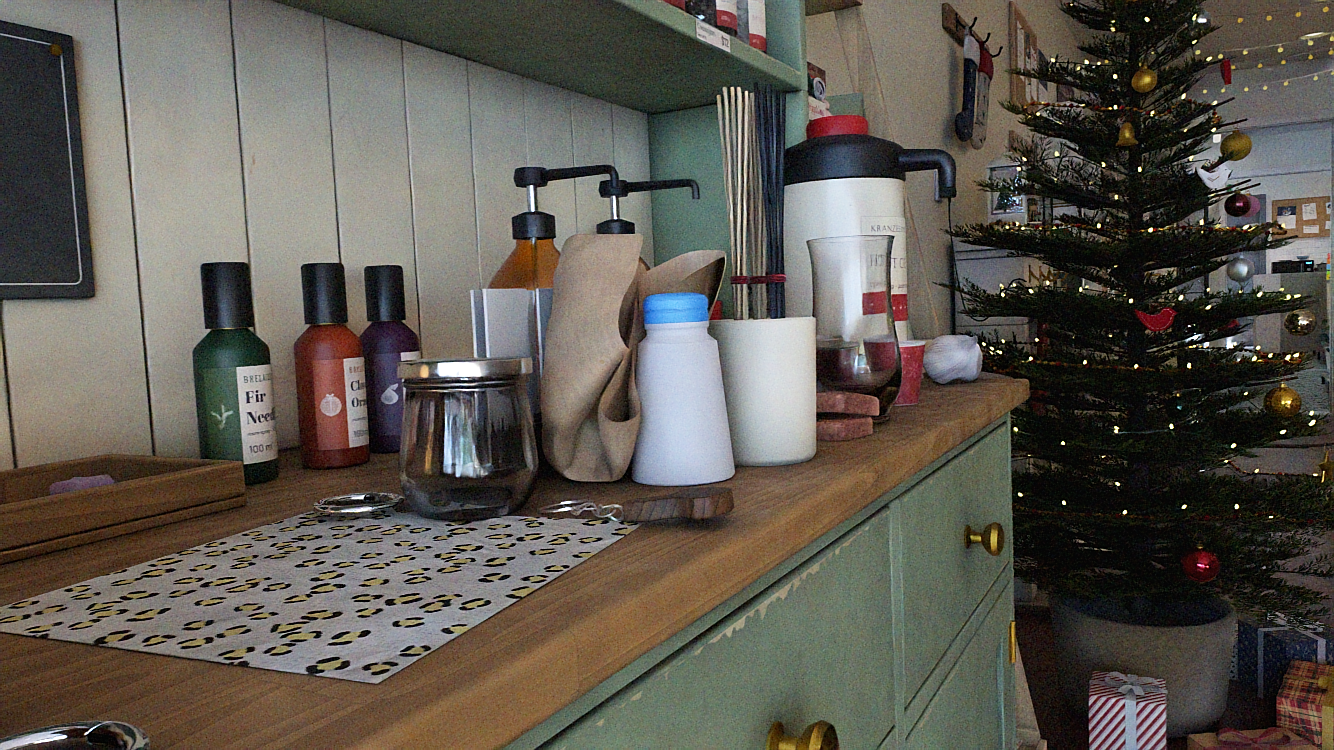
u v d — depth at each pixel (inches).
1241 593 72.48
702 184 48.25
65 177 23.86
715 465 21.16
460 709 10.08
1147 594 73.71
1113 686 71.55
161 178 26.38
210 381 23.29
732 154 23.54
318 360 25.33
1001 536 34.03
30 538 16.99
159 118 26.34
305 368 25.43
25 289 23.04
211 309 23.52
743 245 23.55
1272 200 508.93
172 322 26.65
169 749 9.05
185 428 26.98
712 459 21.12
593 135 45.04
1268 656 84.03
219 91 27.95
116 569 15.94
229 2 28.36
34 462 23.50
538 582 13.95
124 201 25.48
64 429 24.12
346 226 32.06
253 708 9.92
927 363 41.61
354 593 13.81
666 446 20.99
